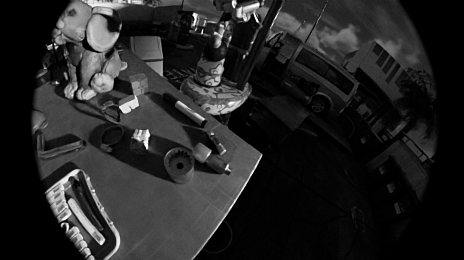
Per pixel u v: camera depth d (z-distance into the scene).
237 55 0.586
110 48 0.149
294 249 0.571
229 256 0.477
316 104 3.250
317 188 1.179
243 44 0.545
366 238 0.577
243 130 1.536
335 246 0.567
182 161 0.129
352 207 1.029
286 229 0.719
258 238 0.625
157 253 0.057
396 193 0.723
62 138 0.065
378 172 1.409
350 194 1.238
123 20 4.124
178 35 3.419
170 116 0.207
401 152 1.162
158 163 0.136
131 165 0.115
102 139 0.109
